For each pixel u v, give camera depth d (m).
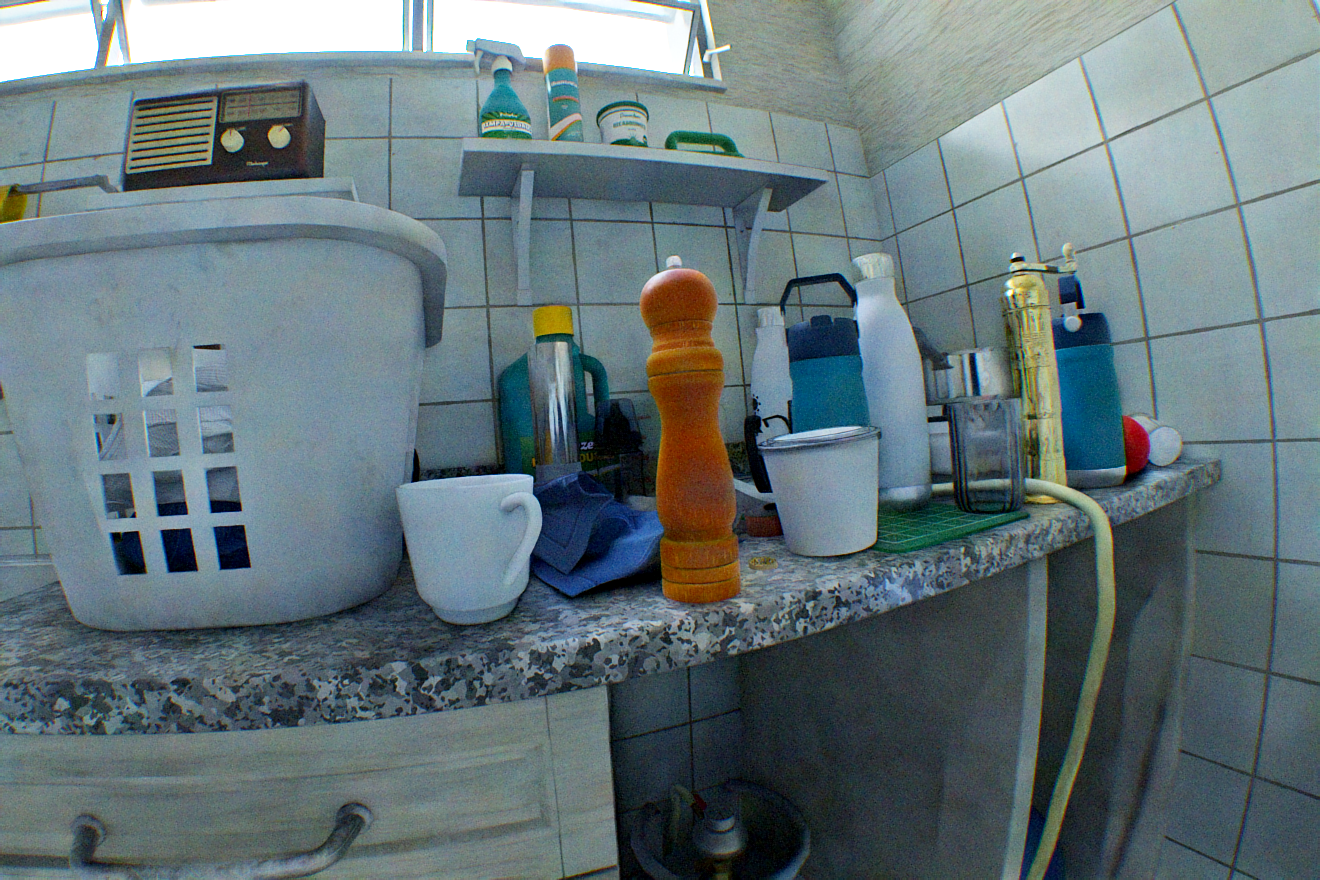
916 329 0.610
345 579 0.335
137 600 0.282
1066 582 0.682
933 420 0.703
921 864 0.497
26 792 0.217
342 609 0.337
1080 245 0.663
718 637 0.291
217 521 0.292
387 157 0.828
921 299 0.986
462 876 0.271
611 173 0.814
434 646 0.271
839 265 1.036
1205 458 0.504
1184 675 0.504
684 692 0.894
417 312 0.392
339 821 0.249
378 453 0.349
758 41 1.042
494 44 0.787
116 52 0.764
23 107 0.671
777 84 1.043
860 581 0.318
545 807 0.290
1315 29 0.314
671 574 0.320
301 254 0.293
